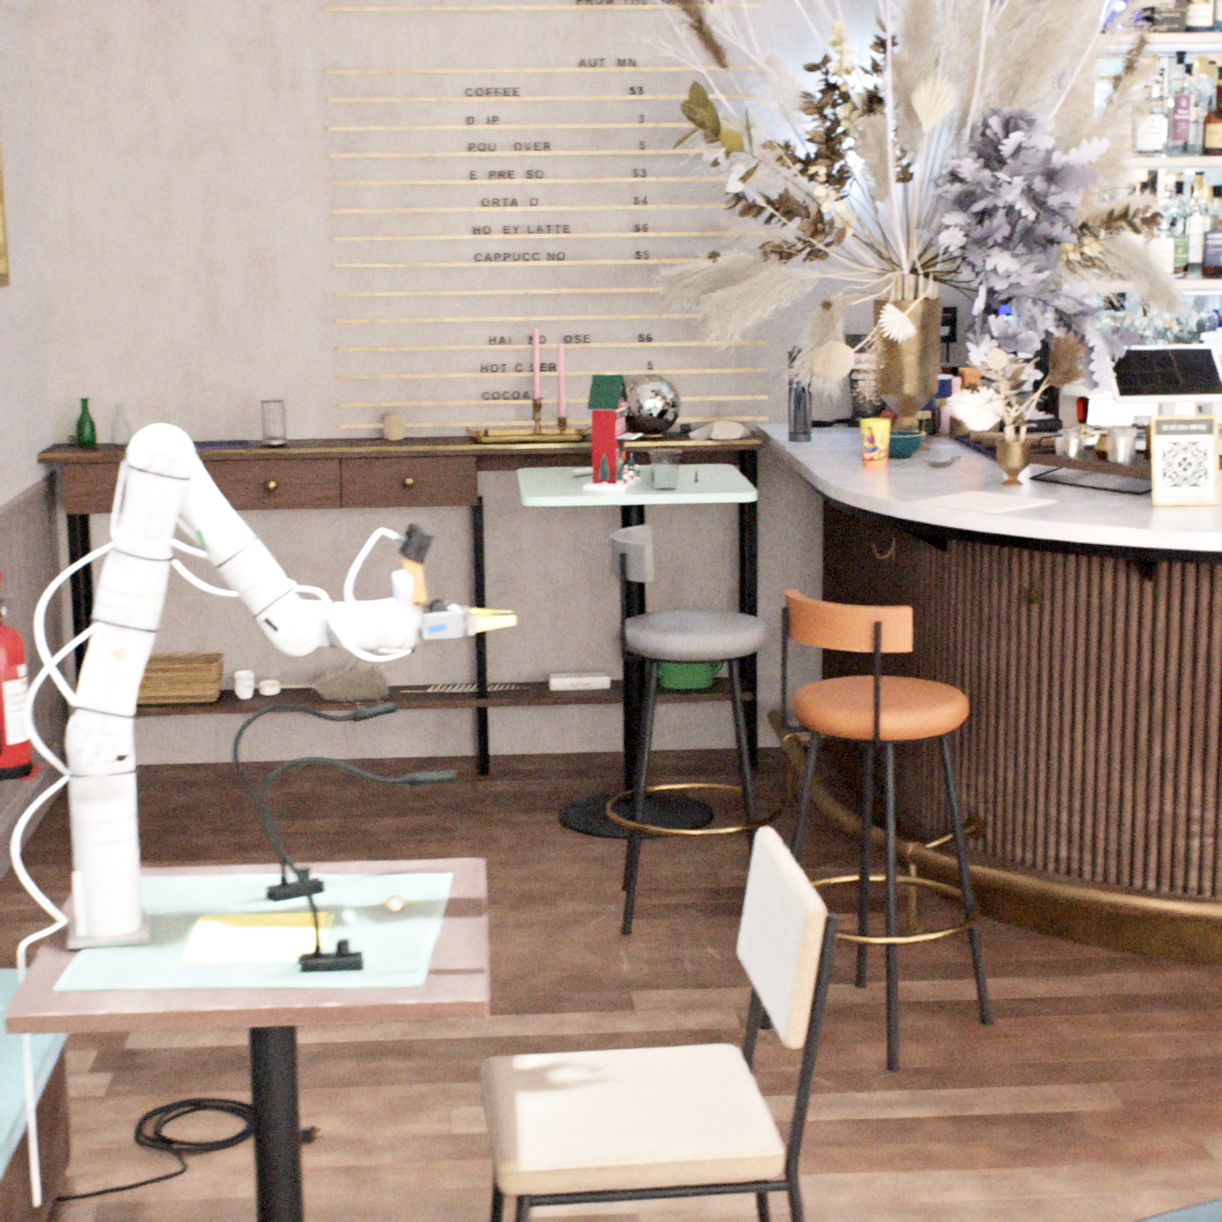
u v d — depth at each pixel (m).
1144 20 6.737
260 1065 3.328
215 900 3.446
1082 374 5.615
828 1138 4.345
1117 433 5.490
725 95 6.926
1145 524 4.981
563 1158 3.202
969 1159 4.244
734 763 7.160
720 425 6.936
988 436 6.481
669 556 7.218
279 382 7.035
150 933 3.280
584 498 6.055
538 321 7.049
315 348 7.021
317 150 6.907
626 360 7.090
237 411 7.043
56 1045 3.727
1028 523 5.073
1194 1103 4.487
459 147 6.932
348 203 6.943
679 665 7.098
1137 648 5.217
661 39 6.909
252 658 7.196
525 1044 4.839
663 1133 3.276
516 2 6.861
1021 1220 3.992
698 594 7.248
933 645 5.716
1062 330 6.154
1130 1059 4.716
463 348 7.023
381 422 7.078
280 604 3.218
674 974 5.257
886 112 6.234
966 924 4.739
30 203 6.759
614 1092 3.426
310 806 6.722
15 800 6.293
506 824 6.509
